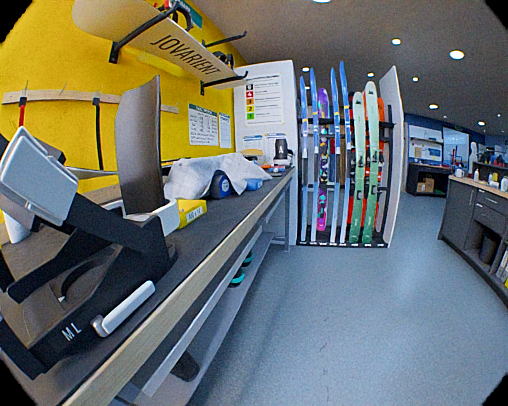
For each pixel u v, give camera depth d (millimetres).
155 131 186
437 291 881
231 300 960
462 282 817
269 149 1780
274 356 745
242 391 538
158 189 222
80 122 415
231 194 572
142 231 144
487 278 624
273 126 1707
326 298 1154
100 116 499
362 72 2065
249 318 1031
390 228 1673
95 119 479
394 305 929
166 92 852
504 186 530
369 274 1332
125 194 231
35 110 209
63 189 54
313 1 815
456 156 4398
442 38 595
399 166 1476
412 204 3134
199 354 593
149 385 103
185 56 734
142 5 270
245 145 1833
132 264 136
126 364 80
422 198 3553
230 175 774
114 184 609
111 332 91
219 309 887
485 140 2633
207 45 1063
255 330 933
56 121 311
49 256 164
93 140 492
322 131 1863
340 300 1110
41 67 156
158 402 314
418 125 3660
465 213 1118
